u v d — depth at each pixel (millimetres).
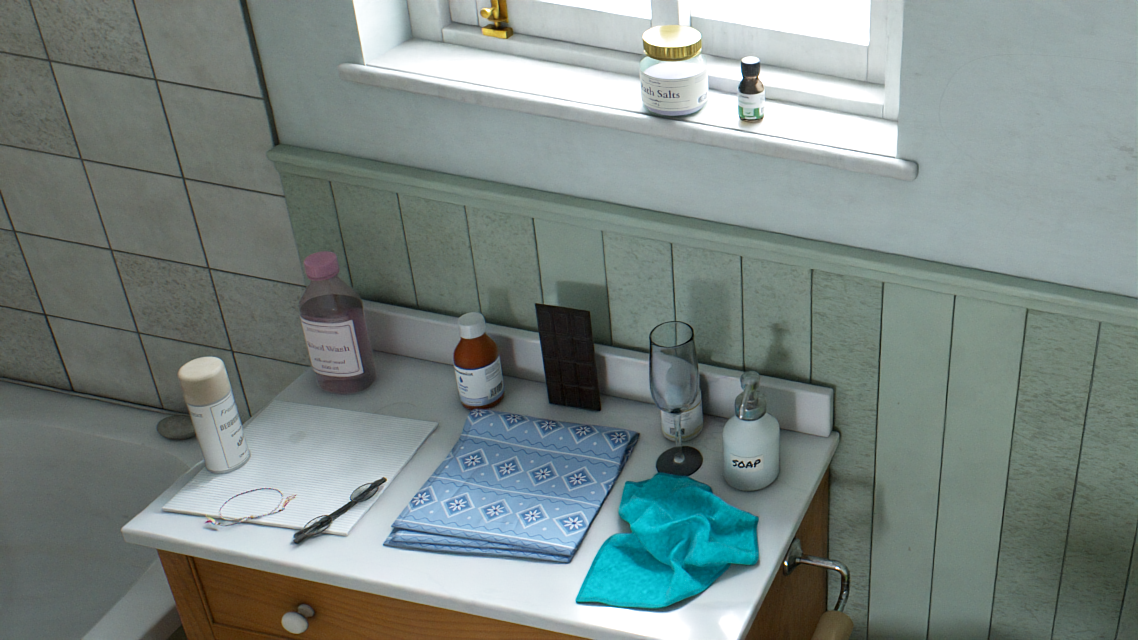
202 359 1381
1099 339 1496
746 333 1573
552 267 1568
